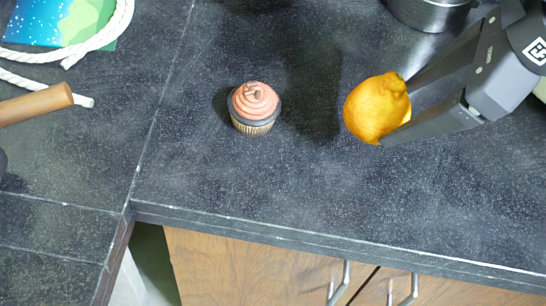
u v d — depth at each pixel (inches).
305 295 34.39
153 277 50.84
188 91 26.52
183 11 29.33
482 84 15.69
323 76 27.68
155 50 27.73
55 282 21.15
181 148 24.78
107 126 25.10
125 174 23.86
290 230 23.17
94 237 22.23
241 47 28.29
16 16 28.07
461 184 24.91
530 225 24.07
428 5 28.24
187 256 31.59
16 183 23.24
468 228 23.75
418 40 29.53
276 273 31.52
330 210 23.70
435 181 24.89
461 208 24.25
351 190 24.31
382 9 30.59
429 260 23.43
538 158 26.01
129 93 26.19
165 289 50.33
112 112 25.53
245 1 30.09
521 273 22.95
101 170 23.88
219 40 28.43
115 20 27.90
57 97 17.24
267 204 23.62
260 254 29.16
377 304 33.44
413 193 24.47
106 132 24.93
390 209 23.95
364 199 24.12
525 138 26.58
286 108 26.43
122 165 24.09
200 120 25.67
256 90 23.84
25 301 20.68
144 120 25.43
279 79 27.35
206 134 25.29
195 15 29.24
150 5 29.38
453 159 25.61
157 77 26.83
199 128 25.43
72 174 23.67
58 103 17.33
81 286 21.14
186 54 27.75
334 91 27.22
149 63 27.26
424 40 29.57
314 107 26.59
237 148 25.01
